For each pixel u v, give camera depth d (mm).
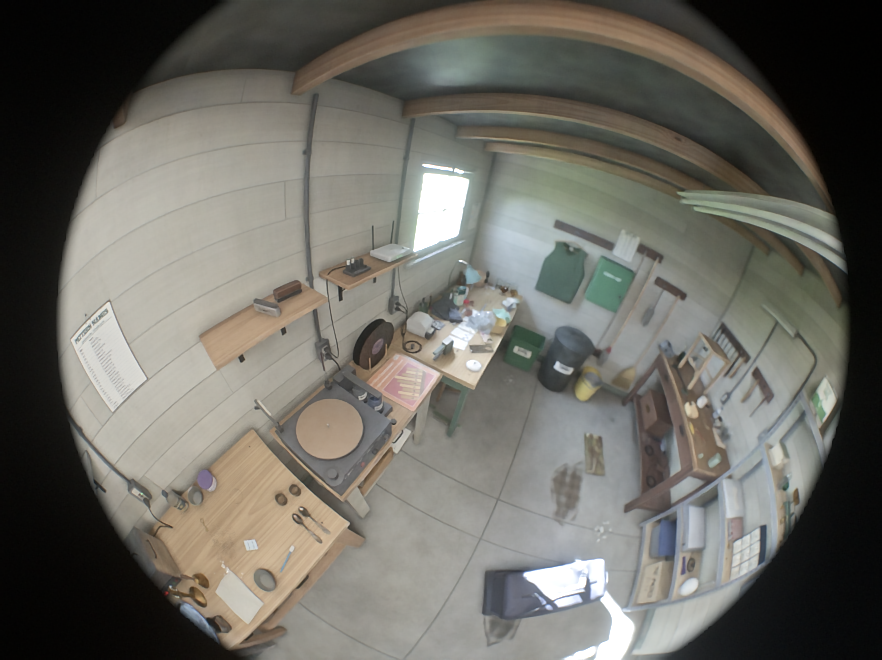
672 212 1531
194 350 479
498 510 1444
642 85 294
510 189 2199
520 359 2721
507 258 2567
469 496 1519
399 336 1712
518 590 728
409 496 1448
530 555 1140
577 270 2204
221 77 170
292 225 712
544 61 374
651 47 102
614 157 1012
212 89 176
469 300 2319
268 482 621
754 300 1053
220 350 481
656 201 1574
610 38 136
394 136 928
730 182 392
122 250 154
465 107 768
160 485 262
